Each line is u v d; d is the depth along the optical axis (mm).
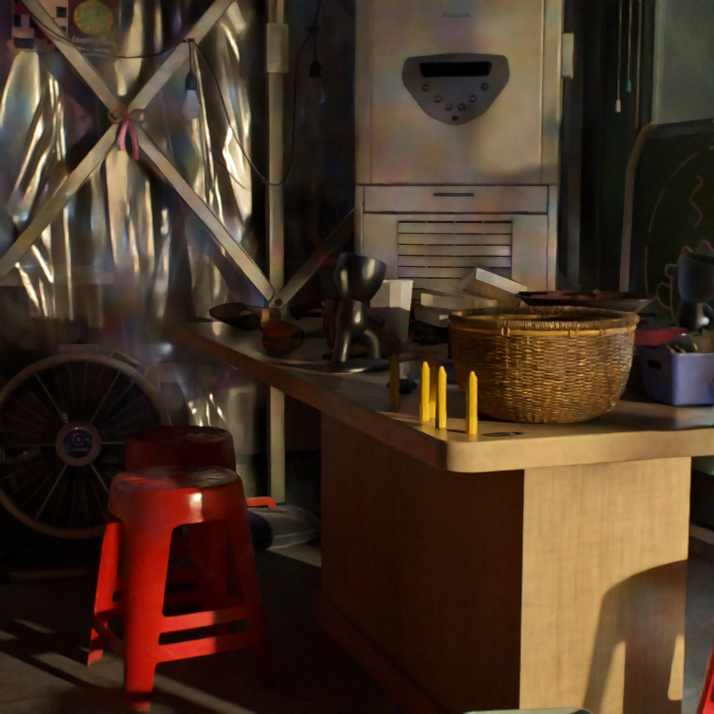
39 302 5220
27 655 2919
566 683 2143
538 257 3633
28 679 2769
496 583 2188
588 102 4317
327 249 4050
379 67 3657
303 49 5478
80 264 5259
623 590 2161
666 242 3928
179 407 5472
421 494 2510
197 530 2955
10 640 3021
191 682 2754
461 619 2340
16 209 5146
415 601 2563
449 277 3695
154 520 2615
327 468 3103
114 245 5298
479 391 1754
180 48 3819
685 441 1729
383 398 2000
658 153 3953
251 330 3157
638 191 4069
